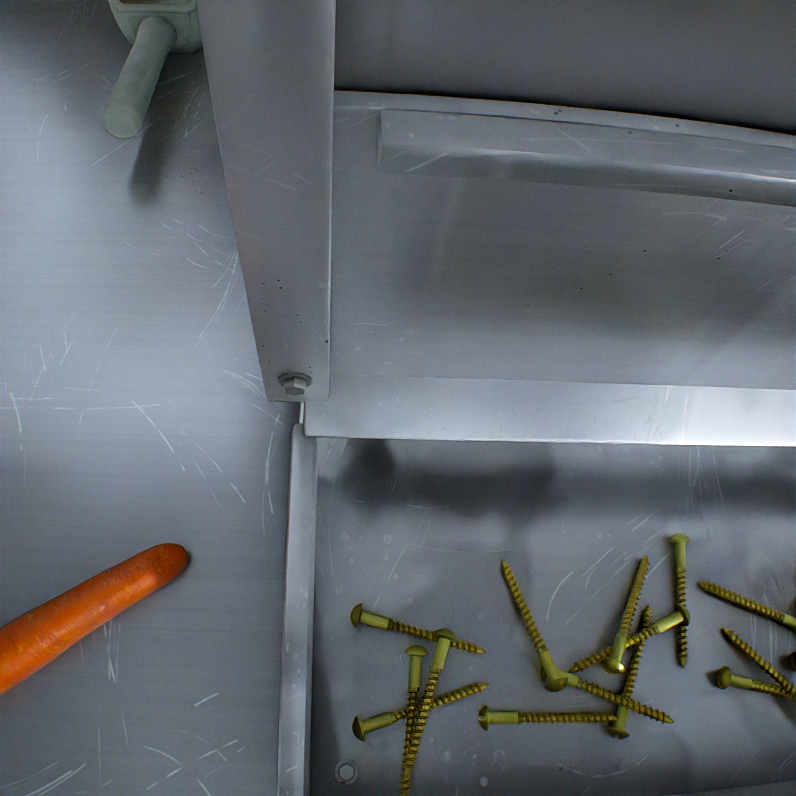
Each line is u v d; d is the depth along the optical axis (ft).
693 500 1.269
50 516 1.204
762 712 1.110
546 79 0.573
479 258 0.758
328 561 1.172
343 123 0.577
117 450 1.267
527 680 1.112
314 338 0.850
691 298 0.828
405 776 0.987
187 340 1.375
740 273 0.776
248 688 1.111
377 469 1.249
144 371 1.339
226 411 1.317
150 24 1.558
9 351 1.335
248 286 0.744
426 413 1.037
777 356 0.968
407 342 0.934
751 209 0.670
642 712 1.058
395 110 0.562
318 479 1.233
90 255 1.445
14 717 1.056
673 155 0.565
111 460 1.258
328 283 0.743
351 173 0.634
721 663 1.143
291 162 0.571
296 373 0.934
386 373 1.020
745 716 1.106
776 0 0.485
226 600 1.169
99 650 1.115
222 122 0.527
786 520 1.265
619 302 0.839
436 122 0.557
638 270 0.776
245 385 1.343
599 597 1.179
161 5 1.556
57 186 1.520
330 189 0.608
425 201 0.671
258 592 1.179
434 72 0.568
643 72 0.561
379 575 1.169
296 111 0.519
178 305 1.408
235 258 1.467
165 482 1.248
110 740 1.057
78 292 1.404
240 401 1.328
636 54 0.544
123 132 1.434
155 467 1.259
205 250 1.470
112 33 1.760
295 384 0.935
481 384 1.039
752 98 0.580
